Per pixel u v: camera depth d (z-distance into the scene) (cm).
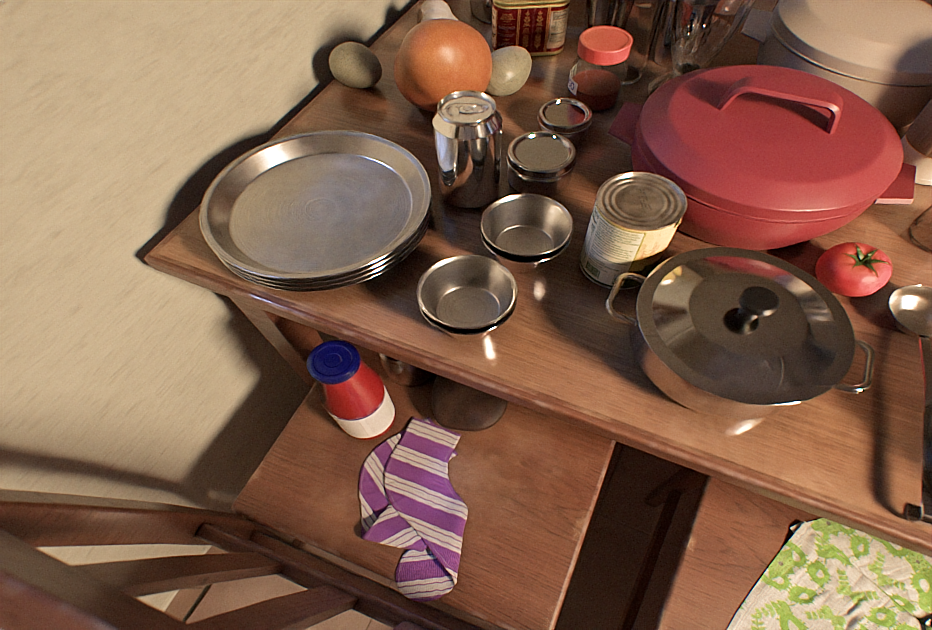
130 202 57.4
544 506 70.5
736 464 44.0
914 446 44.4
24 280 50.6
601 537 109.0
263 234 55.9
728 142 50.5
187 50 56.3
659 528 91.9
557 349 50.2
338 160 62.0
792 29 60.9
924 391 44.7
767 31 65.7
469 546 68.0
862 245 50.7
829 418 45.9
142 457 75.2
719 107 52.9
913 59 56.1
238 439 96.2
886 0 60.2
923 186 60.6
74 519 41.7
